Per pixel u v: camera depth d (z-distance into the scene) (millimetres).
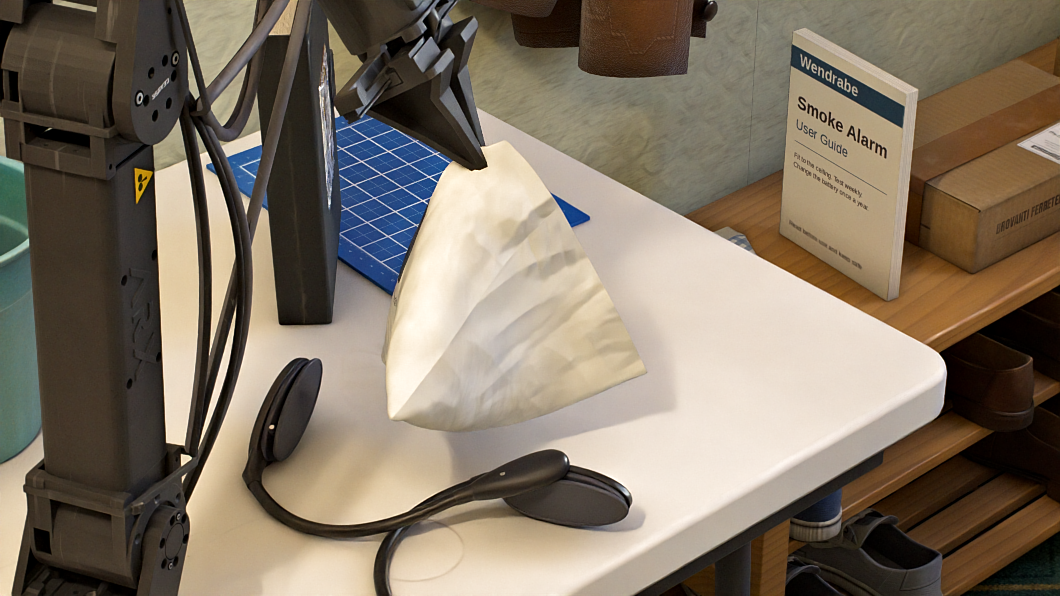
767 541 2267
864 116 2292
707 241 1887
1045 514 2722
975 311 2335
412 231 1890
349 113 1436
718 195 2538
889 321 2320
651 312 1805
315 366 1676
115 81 1238
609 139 2390
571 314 1596
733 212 2481
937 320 2322
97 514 1374
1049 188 2411
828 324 1793
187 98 1297
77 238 1292
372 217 1906
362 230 1890
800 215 2413
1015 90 2547
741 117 2513
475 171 1528
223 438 1673
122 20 1230
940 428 2521
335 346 1766
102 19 1234
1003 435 2768
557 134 2337
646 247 1879
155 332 1348
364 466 1649
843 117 2316
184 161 1982
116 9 1230
